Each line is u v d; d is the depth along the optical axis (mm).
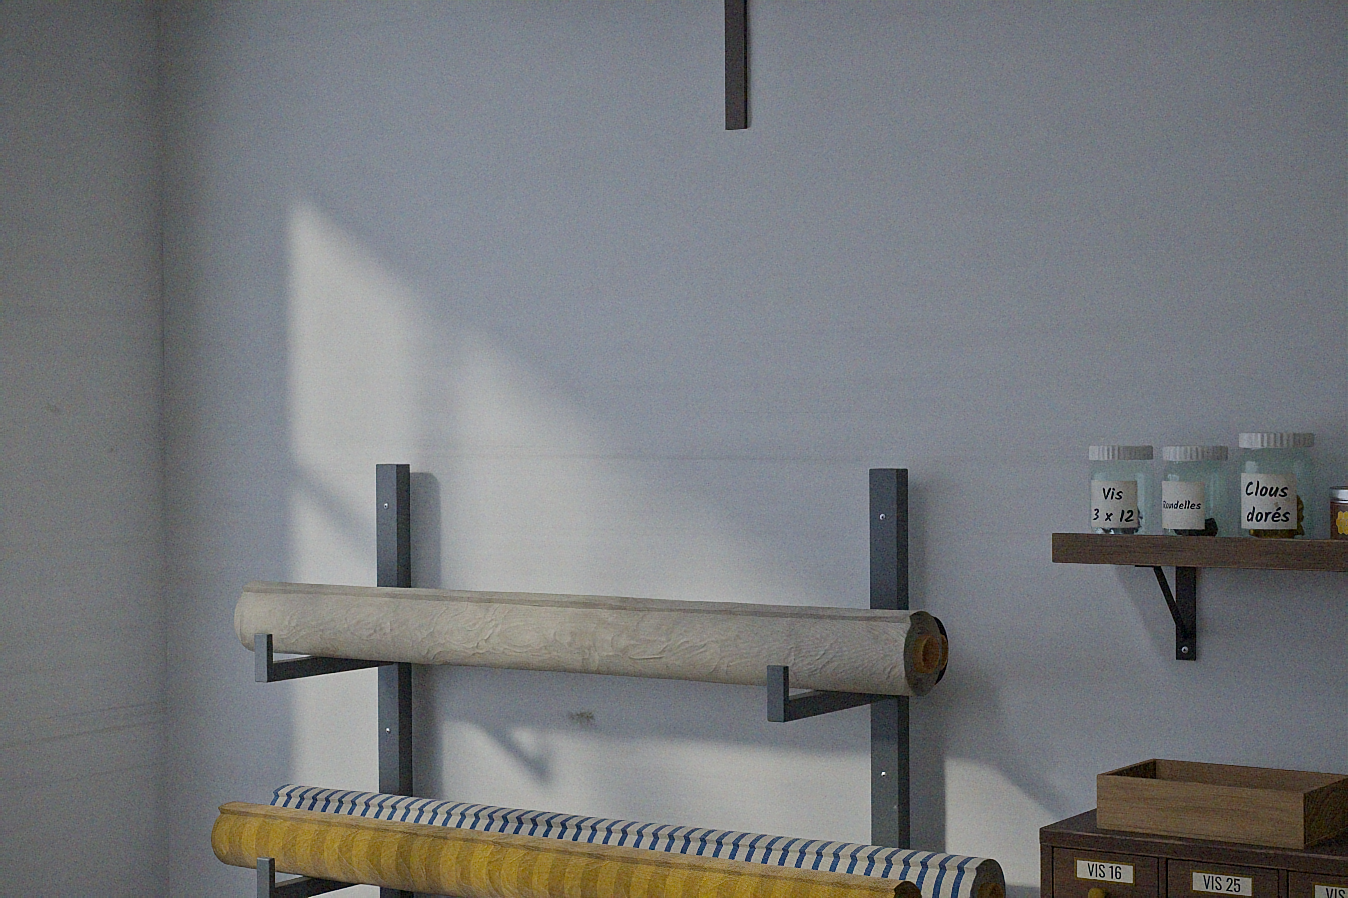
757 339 3159
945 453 3011
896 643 2780
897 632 2786
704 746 3215
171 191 3740
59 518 3579
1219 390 2813
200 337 3711
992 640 2979
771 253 3145
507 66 3377
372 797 3372
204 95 3698
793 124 3124
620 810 3292
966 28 2985
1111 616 2892
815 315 3110
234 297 3671
